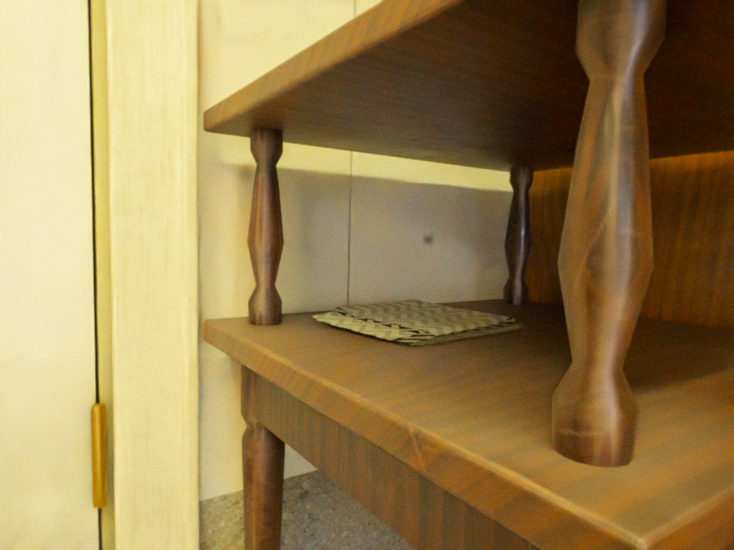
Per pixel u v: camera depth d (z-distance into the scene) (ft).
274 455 1.553
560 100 1.099
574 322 0.644
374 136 1.553
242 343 1.322
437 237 2.233
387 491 0.974
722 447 0.697
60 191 1.438
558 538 0.547
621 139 0.600
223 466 1.778
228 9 1.651
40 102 1.394
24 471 1.449
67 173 1.444
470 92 1.057
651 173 1.913
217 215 1.690
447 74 0.944
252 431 1.552
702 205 1.768
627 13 0.580
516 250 2.140
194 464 1.633
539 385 0.970
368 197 2.015
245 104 1.259
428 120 1.321
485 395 0.900
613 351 0.627
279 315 1.551
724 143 1.521
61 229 1.447
